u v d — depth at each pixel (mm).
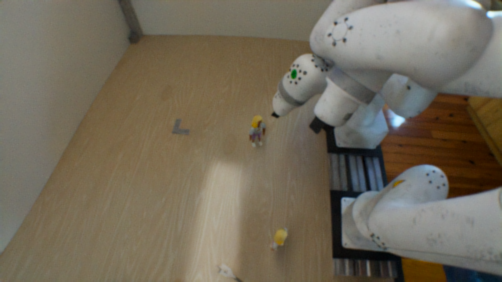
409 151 1662
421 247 242
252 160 727
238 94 880
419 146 1685
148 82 929
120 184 685
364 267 514
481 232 179
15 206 593
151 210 641
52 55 667
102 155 742
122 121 820
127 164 723
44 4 622
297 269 554
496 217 169
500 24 184
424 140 1715
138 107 855
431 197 315
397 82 461
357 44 251
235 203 653
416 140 1716
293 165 715
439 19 185
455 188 1486
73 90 769
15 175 588
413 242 250
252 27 1045
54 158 712
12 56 555
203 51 1032
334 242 545
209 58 1002
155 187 680
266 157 732
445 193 326
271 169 709
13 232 593
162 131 792
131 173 705
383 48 226
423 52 197
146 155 741
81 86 805
